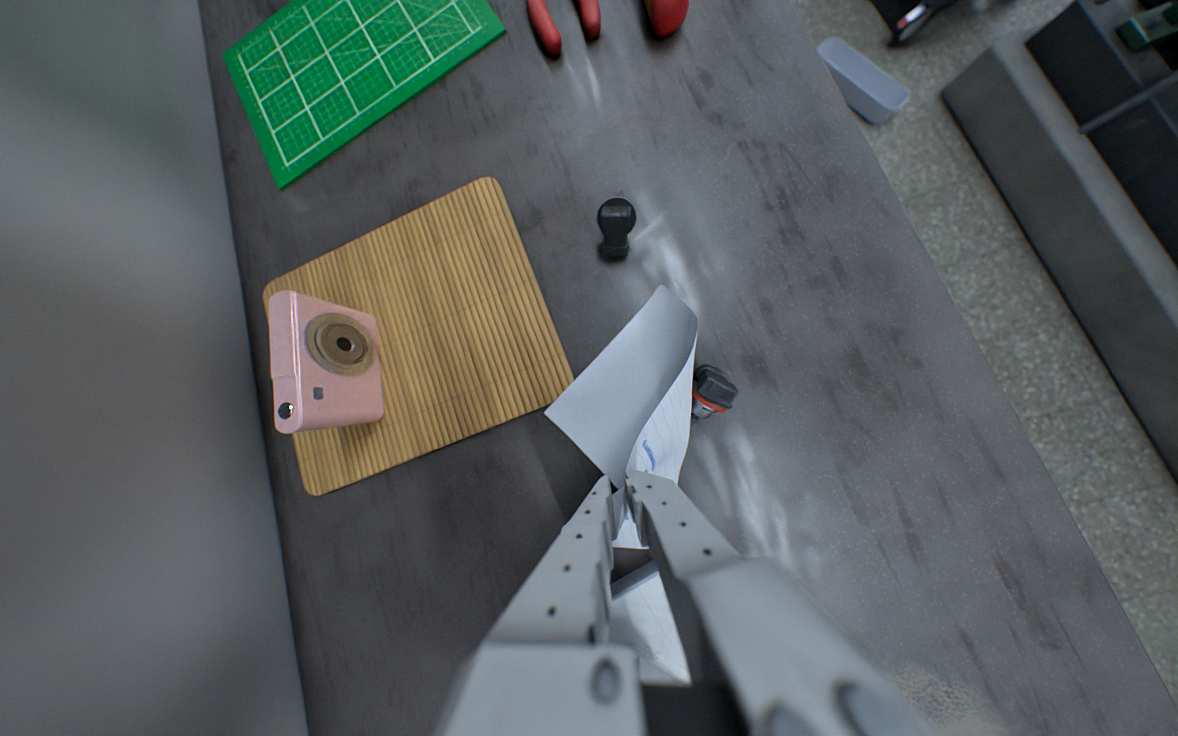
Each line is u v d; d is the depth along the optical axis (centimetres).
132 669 16.0
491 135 24.7
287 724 20.9
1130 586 79.1
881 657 17.0
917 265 18.9
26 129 18.6
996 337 89.7
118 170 22.0
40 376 16.3
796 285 19.9
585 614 5.1
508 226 23.2
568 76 24.2
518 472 21.3
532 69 24.8
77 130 20.6
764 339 19.8
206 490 20.9
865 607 17.4
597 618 5.5
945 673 16.5
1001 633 16.3
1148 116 70.1
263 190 27.8
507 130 24.5
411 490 22.4
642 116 22.9
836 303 19.4
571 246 22.6
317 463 23.4
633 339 21.0
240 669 19.7
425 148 25.6
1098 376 85.0
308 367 18.0
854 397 18.7
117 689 15.5
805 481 18.6
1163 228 72.9
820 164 20.5
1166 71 69.2
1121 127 73.8
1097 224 78.2
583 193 22.9
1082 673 15.7
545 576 6.1
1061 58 78.6
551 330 21.7
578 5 24.8
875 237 19.5
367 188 26.0
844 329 19.2
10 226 16.9
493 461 21.7
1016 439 17.2
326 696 21.7
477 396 22.0
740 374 19.8
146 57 26.1
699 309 20.7
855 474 18.2
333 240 26.0
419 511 22.1
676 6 21.1
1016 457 17.1
